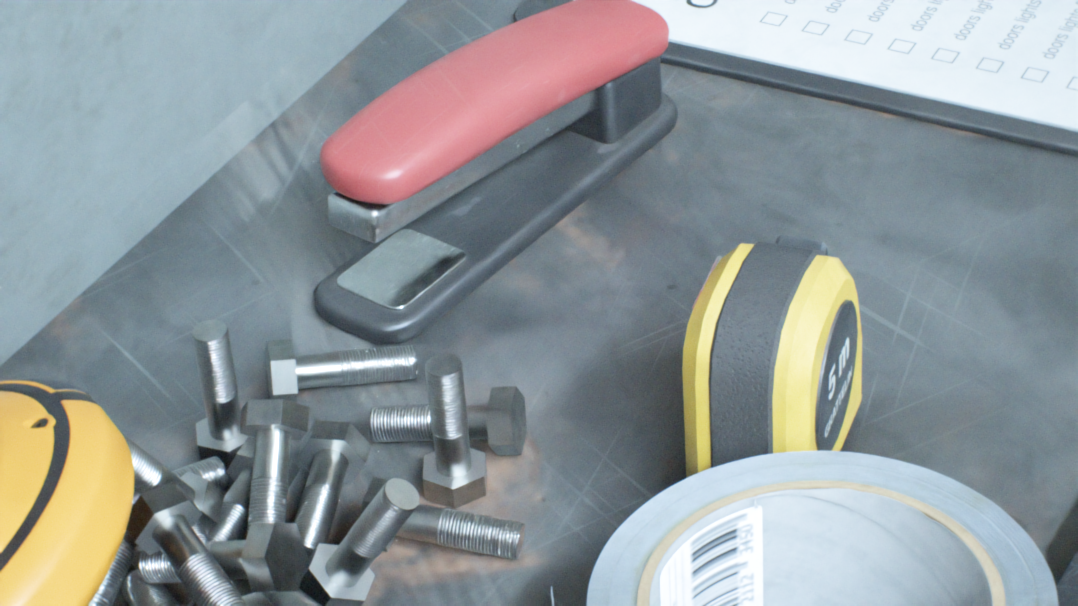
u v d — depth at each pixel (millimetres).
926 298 794
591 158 849
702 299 694
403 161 767
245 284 820
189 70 869
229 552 669
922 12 914
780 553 673
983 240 815
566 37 824
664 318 794
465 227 823
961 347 775
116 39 829
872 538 666
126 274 828
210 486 713
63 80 811
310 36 928
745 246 710
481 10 941
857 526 666
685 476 737
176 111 868
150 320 808
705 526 656
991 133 858
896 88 878
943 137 861
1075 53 888
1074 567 673
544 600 701
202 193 861
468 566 713
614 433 753
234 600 656
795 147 862
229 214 850
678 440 749
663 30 851
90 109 827
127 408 775
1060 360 767
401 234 820
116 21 827
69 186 828
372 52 923
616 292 806
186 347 797
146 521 666
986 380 762
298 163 871
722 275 697
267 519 712
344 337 796
